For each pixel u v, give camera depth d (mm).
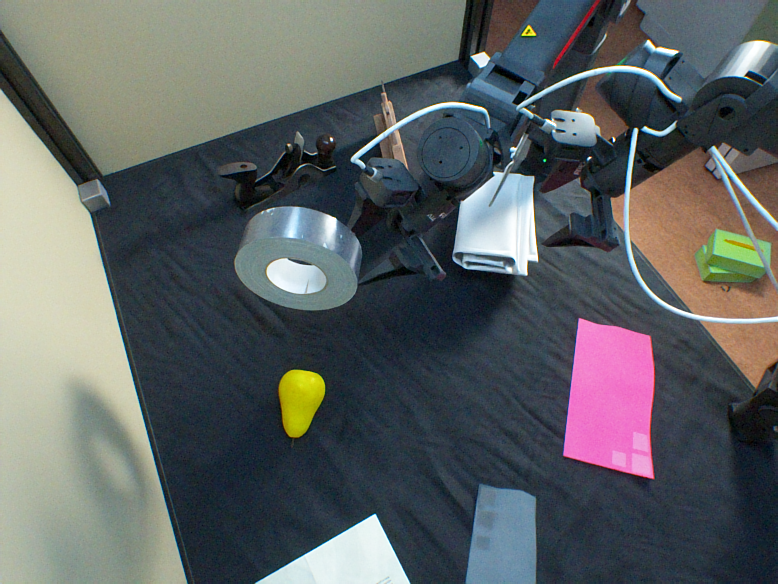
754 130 436
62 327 608
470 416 759
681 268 1834
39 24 722
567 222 927
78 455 516
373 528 686
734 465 727
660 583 657
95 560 464
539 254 894
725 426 754
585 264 885
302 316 835
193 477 716
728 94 427
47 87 796
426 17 1007
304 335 819
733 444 741
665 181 2025
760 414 666
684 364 799
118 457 610
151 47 819
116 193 953
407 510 698
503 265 814
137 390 775
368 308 843
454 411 763
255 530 685
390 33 1001
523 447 738
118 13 757
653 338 820
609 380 786
